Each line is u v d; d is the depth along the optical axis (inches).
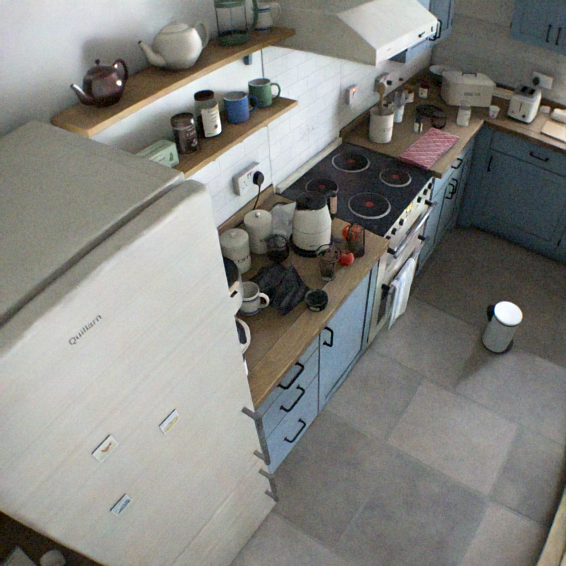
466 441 87.89
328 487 83.32
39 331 22.11
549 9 85.95
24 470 24.39
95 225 26.79
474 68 119.40
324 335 71.05
